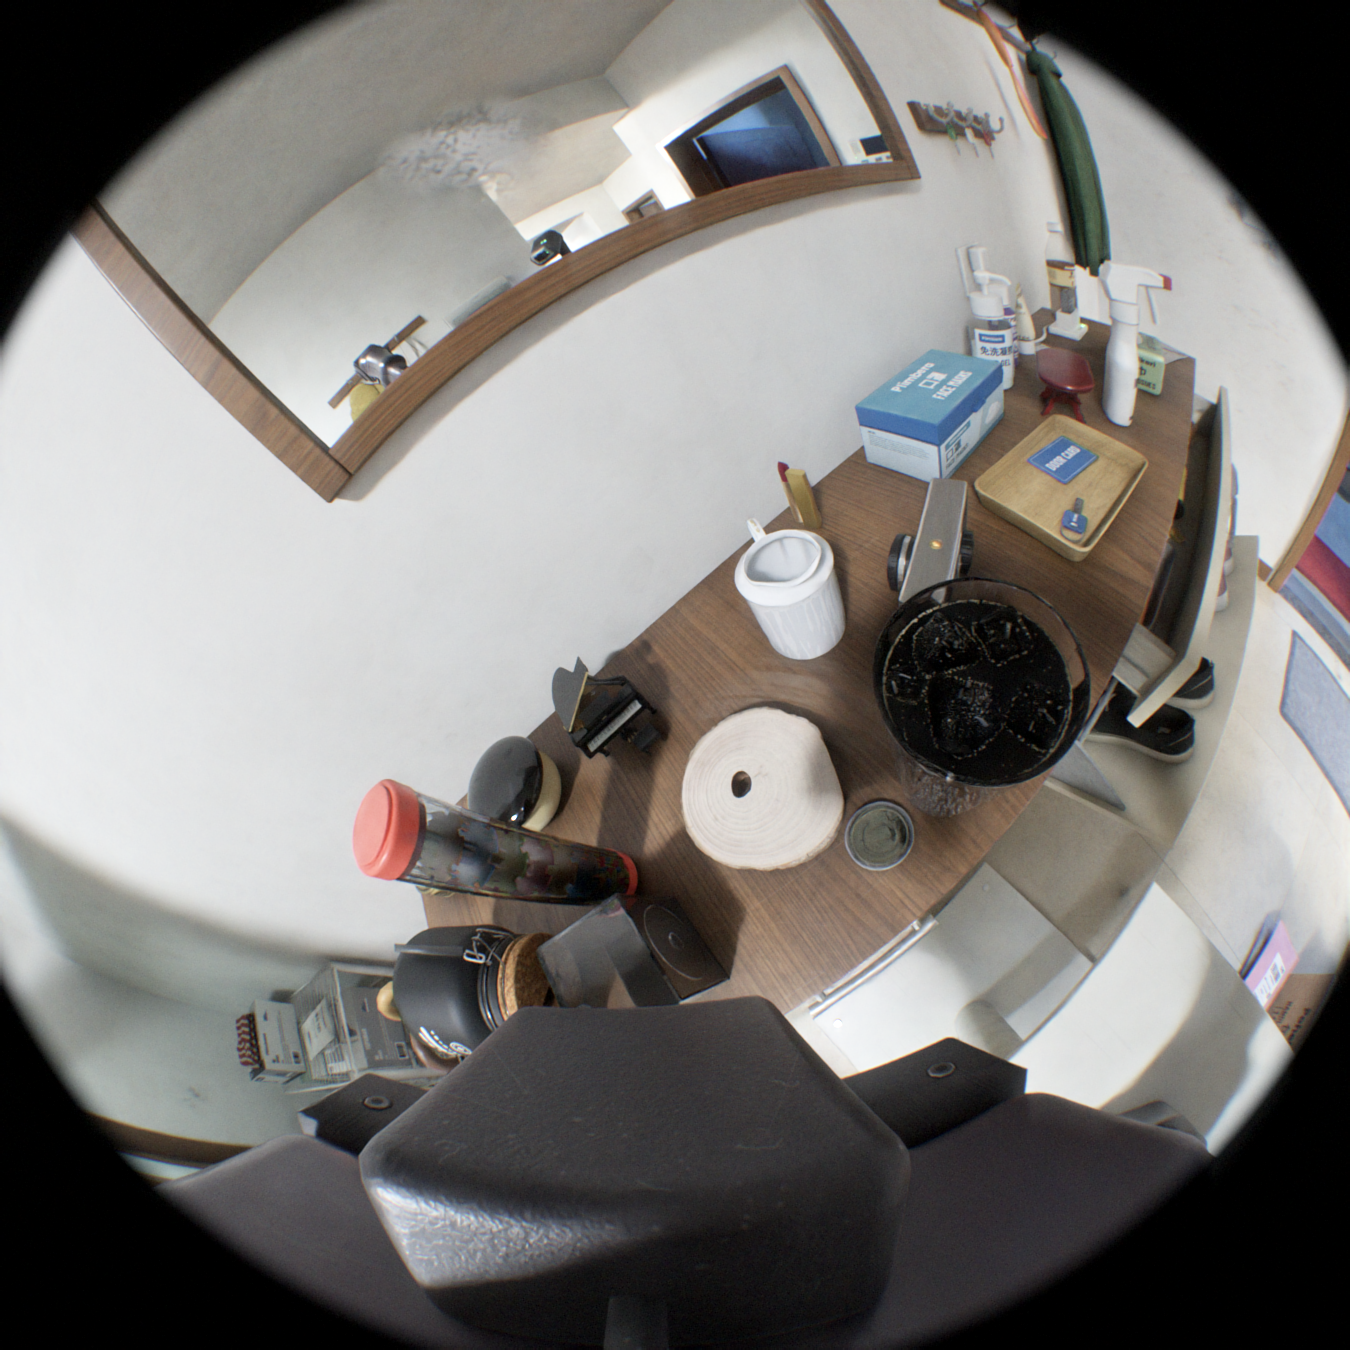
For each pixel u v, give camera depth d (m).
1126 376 0.190
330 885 0.426
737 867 0.251
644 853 0.306
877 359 0.372
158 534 0.141
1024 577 0.257
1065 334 0.336
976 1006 0.559
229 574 0.199
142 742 0.185
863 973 0.248
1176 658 0.182
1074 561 0.236
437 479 0.262
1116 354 0.185
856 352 0.355
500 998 0.192
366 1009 0.505
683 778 0.306
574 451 0.304
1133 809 0.310
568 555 0.358
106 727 0.147
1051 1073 0.120
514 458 0.283
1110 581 0.210
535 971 0.224
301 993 0.556
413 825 0.152
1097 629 0.205
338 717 0.320
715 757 0.302
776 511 0.444
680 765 0.333
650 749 0.355
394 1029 0.517
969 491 0.322
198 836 0.264
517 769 0.335
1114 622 0.198
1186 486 0.254
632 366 0.279
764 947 0.228
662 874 0.290
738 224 0.221
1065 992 0.466
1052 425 0.285
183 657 0.196
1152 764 0.317
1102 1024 0.118
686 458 0.355
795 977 0.208
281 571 0.227
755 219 0.221
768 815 0.260
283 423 0.163
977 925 0.701
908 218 0.248
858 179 0.192
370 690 0.326
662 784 0.332
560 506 0.327
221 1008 0.429
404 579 0.292
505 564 0.332
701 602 0.416
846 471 0.415
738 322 0.288
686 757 0.334
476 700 0.396
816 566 0.240
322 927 0.466
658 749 0.351
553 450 0.295
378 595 0.286
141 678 0.169
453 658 0.357
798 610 0.271
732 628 0.380
